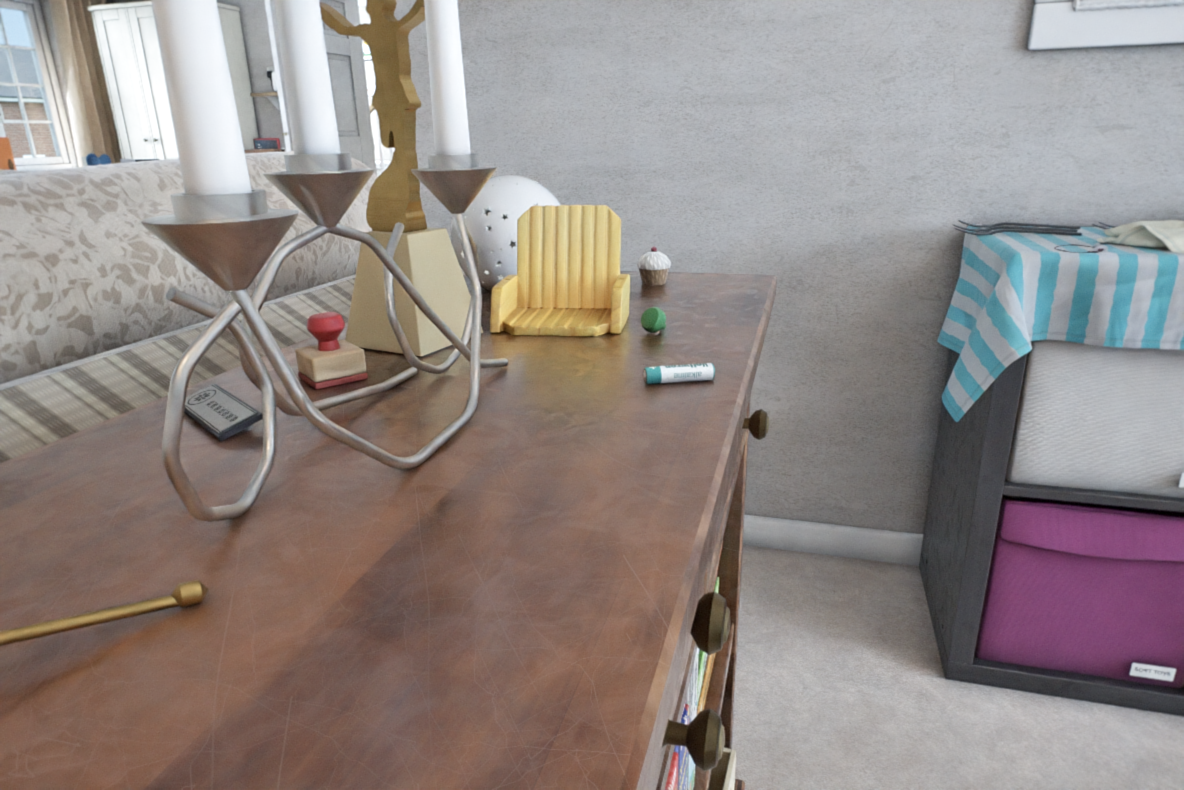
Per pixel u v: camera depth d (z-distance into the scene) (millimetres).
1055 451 1206
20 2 5335
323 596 255
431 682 214
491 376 487
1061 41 1335
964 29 1383
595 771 183
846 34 1437
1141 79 1334
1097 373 1154
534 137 1665
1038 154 1413
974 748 1214
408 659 223
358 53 5430
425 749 190
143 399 539
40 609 252
